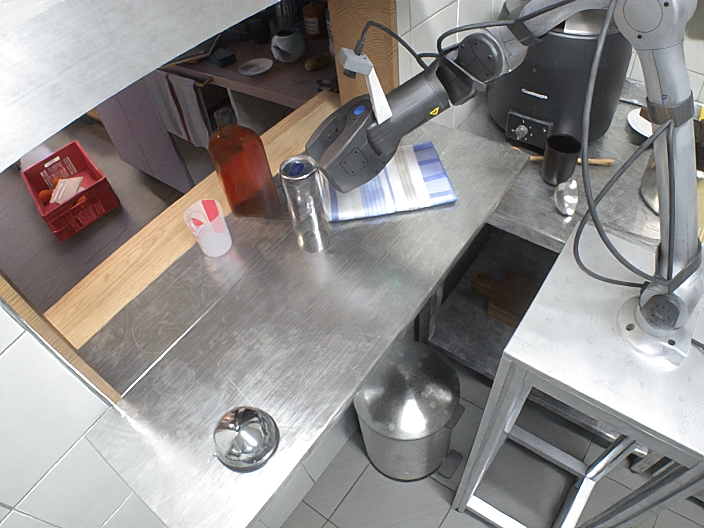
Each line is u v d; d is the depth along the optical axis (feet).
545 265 5.875
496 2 3.728
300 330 2.243
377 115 2.045
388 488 4.829
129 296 2.472
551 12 1.539
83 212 8.247
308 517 4.692
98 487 2.180
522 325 2.177
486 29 1.821
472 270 5.929
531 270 5.844
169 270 2.570
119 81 0.865
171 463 1.857
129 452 1.896
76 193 8.233
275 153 3.186
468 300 5.639
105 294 2.497
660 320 1.765
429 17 2.982
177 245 2.693
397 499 4.744
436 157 2.898
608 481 4.597
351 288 2.379
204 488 1.782
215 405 2.021
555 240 3.103
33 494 1.827
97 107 7.691
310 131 3.321
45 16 0.720
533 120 3.452
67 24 0.755
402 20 2.735
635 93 4.059
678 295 1.679
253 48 5.316
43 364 1.675
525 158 2.931
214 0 0.972
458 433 5.153
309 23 5.147
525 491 4.655
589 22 2.937
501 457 4.923
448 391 3.962
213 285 2.471
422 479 4.838
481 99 4.326
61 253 7.653
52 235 7.995
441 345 5.278
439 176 2.788
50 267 7.455
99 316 2.399
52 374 1.727
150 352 2.227
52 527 1.986
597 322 2.144
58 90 0.779
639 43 1.316
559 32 2.967
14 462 1.688
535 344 2.105
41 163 8.473
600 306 2.200
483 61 1.832
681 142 1.452
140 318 2.368
